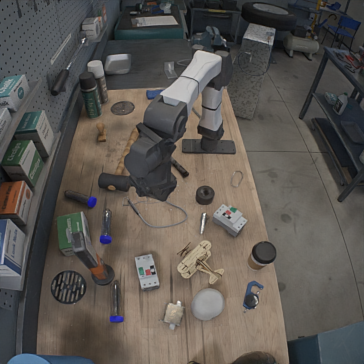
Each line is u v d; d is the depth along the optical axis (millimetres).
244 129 2426
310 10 2919
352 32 3688
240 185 924
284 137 2387
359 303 1467
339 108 2047
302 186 2052
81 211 844
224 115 1148
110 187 864
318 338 635
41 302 661
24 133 540
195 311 613
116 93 1231
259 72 2085
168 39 1632
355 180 1742
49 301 665
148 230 813
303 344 715
